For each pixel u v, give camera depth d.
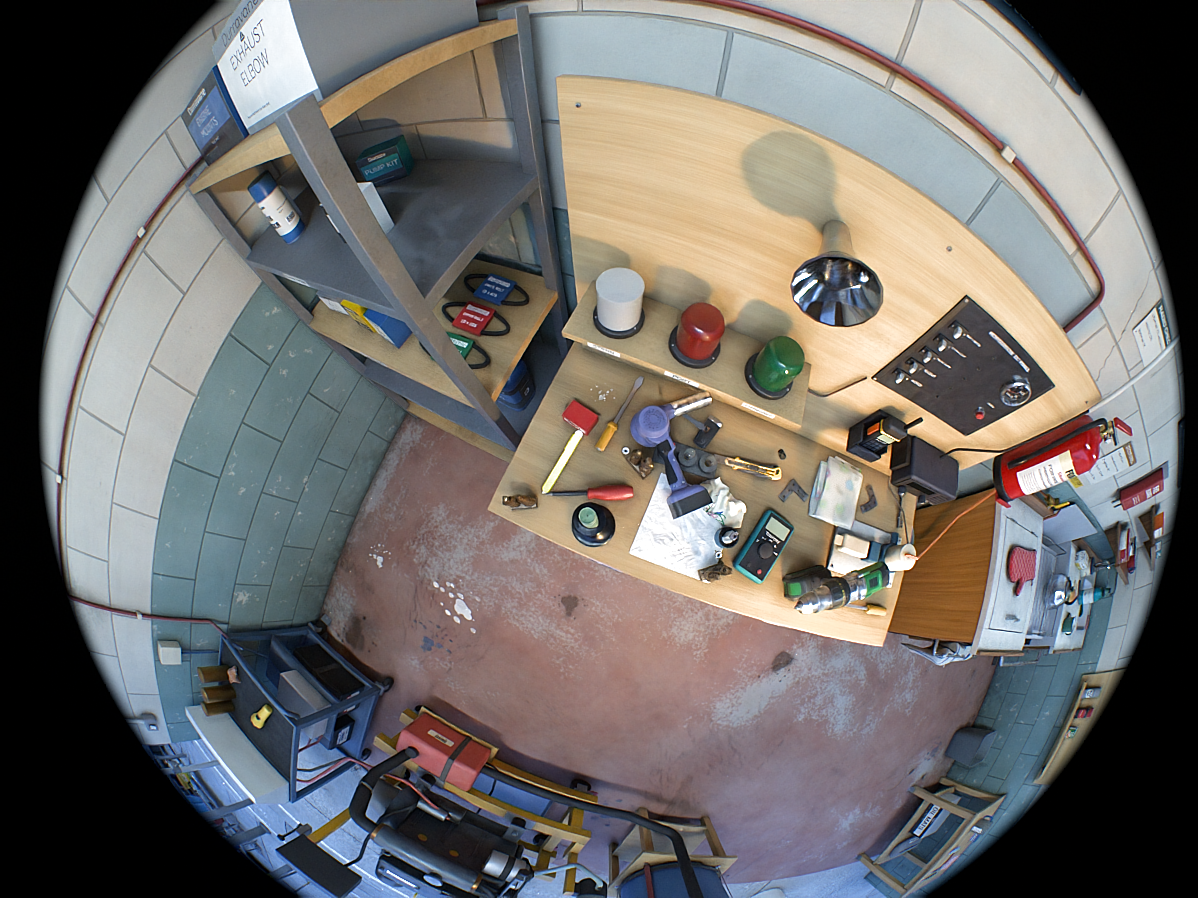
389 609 1.366
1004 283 0.233
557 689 1.275
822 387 0.629
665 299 0.616
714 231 0.440
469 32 0.235
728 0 0.206
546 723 1.205
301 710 0.684
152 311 0.306
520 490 0.778
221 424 0.667
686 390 0.871
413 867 0.281
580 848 0.653
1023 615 0.510
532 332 0.869
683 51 0.315
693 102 0.280
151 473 0.376
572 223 0.530
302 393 1.016
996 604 0.556
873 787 0.872
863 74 0.226
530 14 0.294
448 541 1.509
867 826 0.693
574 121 0.351
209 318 0.529
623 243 0.532
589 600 1.434
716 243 0.458
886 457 0.721
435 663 1.286
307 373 1.013
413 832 0.445
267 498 0.926
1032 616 0.563
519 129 0.477
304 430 1.072
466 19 0.233
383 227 0.503
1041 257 0.226
